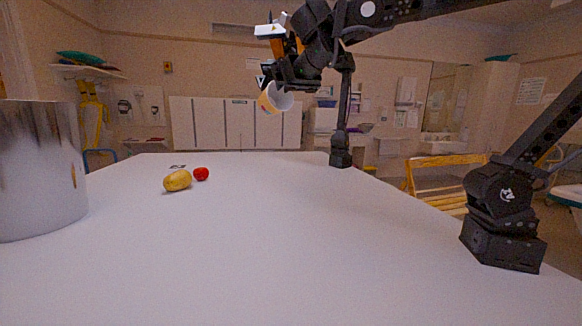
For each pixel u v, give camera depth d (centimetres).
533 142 38.2
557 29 306.9
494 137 372.2
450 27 337.8
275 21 59.6
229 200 69.0
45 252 42.1
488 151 376.8
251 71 292.1
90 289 33.8
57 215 49.4
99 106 217.9
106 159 253.5
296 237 49.3
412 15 37.3
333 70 315.4
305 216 59.5
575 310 32.2
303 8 39.1
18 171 43.1
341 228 53.7
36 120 43.9
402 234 51.6
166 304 31.5
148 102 273.4
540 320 30.4
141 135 282.1
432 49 340.9
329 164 118.6
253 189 79.4
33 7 168.0
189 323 28.7
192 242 46.5
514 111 357.1
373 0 35.7
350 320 29.7
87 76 222.8
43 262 39.4
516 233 40.5
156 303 31.6
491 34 356.9
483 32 352.9
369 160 364.5
